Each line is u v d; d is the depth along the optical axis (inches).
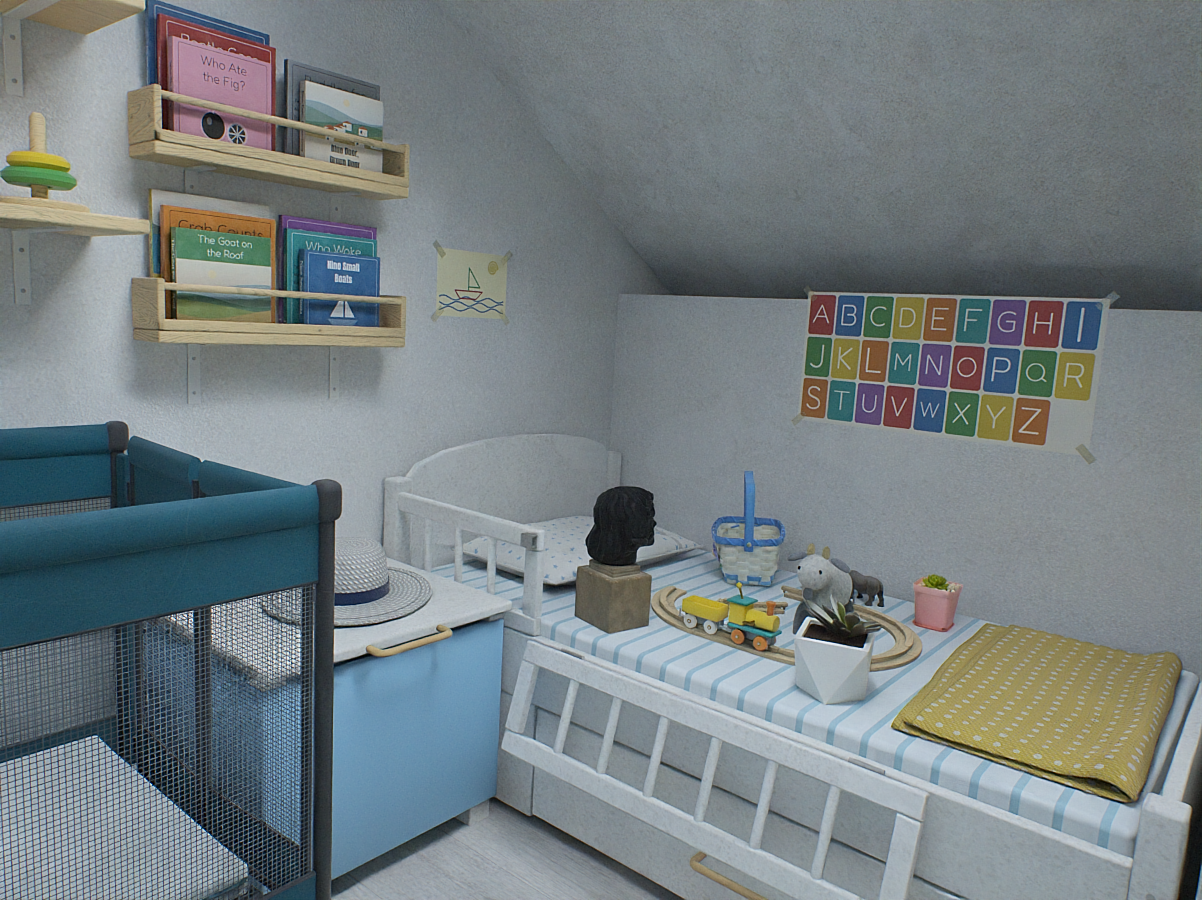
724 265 90.73
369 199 68.62
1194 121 53.66
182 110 54.16
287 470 66.39
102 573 33.19
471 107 75.10
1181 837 37.74
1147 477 63.67
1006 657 59.15
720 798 53.29
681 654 58.56
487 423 81.68
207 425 61.13
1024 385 68.49
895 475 75.77
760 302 82.90
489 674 63.07
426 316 74.49
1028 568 69.39
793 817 50.11
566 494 88.98
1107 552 65.71
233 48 57.03
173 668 56.31
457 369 77.96
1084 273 70.23
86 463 54.02
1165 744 49.41
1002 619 70.97
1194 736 43.84
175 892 37.39
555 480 87.39
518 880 58.53
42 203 46.10
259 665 49.26
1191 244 62.94
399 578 64.92
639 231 91.14
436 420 76.92
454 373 77.76
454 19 71.88
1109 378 64.74
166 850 44.26
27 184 47.28
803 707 51.37
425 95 71.30
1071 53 52.69
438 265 74.67
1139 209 61.84
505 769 65.94
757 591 73.69
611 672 56.89
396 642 55.26
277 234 63.15
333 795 53.85
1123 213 62.77
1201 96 51.94
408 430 74.70
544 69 73.23
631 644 59.86
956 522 72.73
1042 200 64.70
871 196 71.78
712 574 78.00
